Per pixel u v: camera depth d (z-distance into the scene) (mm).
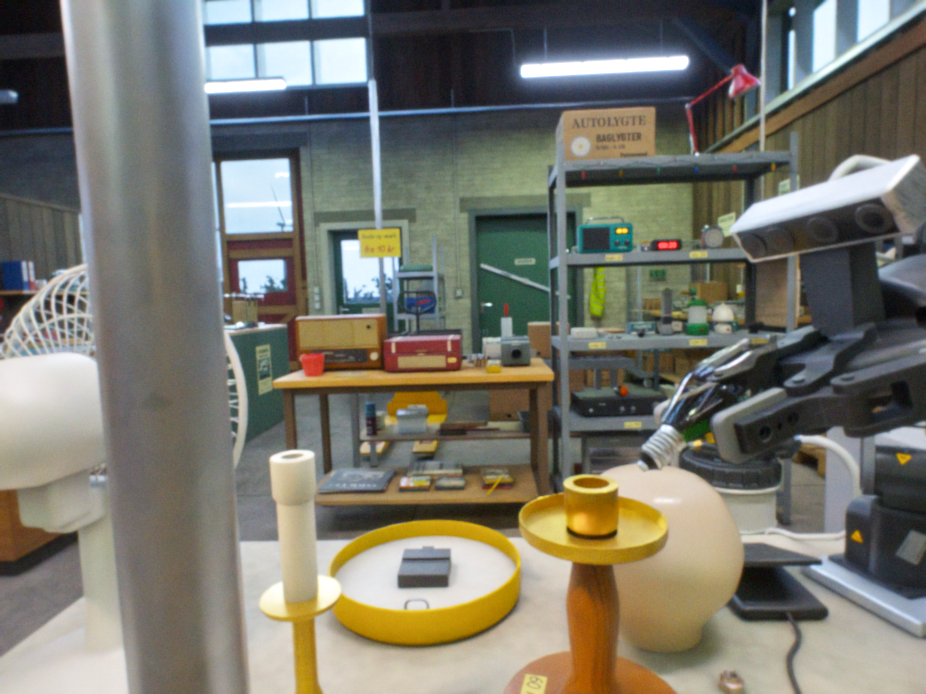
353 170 7010
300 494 364
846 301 274
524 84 6840
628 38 6738
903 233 241
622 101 6720
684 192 6857
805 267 292
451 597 619
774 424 235
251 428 4673
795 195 292
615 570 518
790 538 781
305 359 2530
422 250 7066
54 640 598
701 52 6468
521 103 6834
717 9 5198
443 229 7029
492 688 501
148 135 136
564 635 576
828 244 273
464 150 6927
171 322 141
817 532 2524
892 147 3500
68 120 7131
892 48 3441
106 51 132
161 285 140
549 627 591
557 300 7302
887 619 581
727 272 5950
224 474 155
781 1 4766
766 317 2788
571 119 2561
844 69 4014
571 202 6926
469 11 5297
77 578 2326
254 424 4734
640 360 6426
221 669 154
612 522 413
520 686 469
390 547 751
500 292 7325
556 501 481
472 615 570
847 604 614
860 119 3788
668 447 246
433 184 6982
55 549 2577
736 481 1551
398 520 2827
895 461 610
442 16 5312
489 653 551
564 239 2535
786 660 525
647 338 2596
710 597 506
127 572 146
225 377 159
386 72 6901
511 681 477
